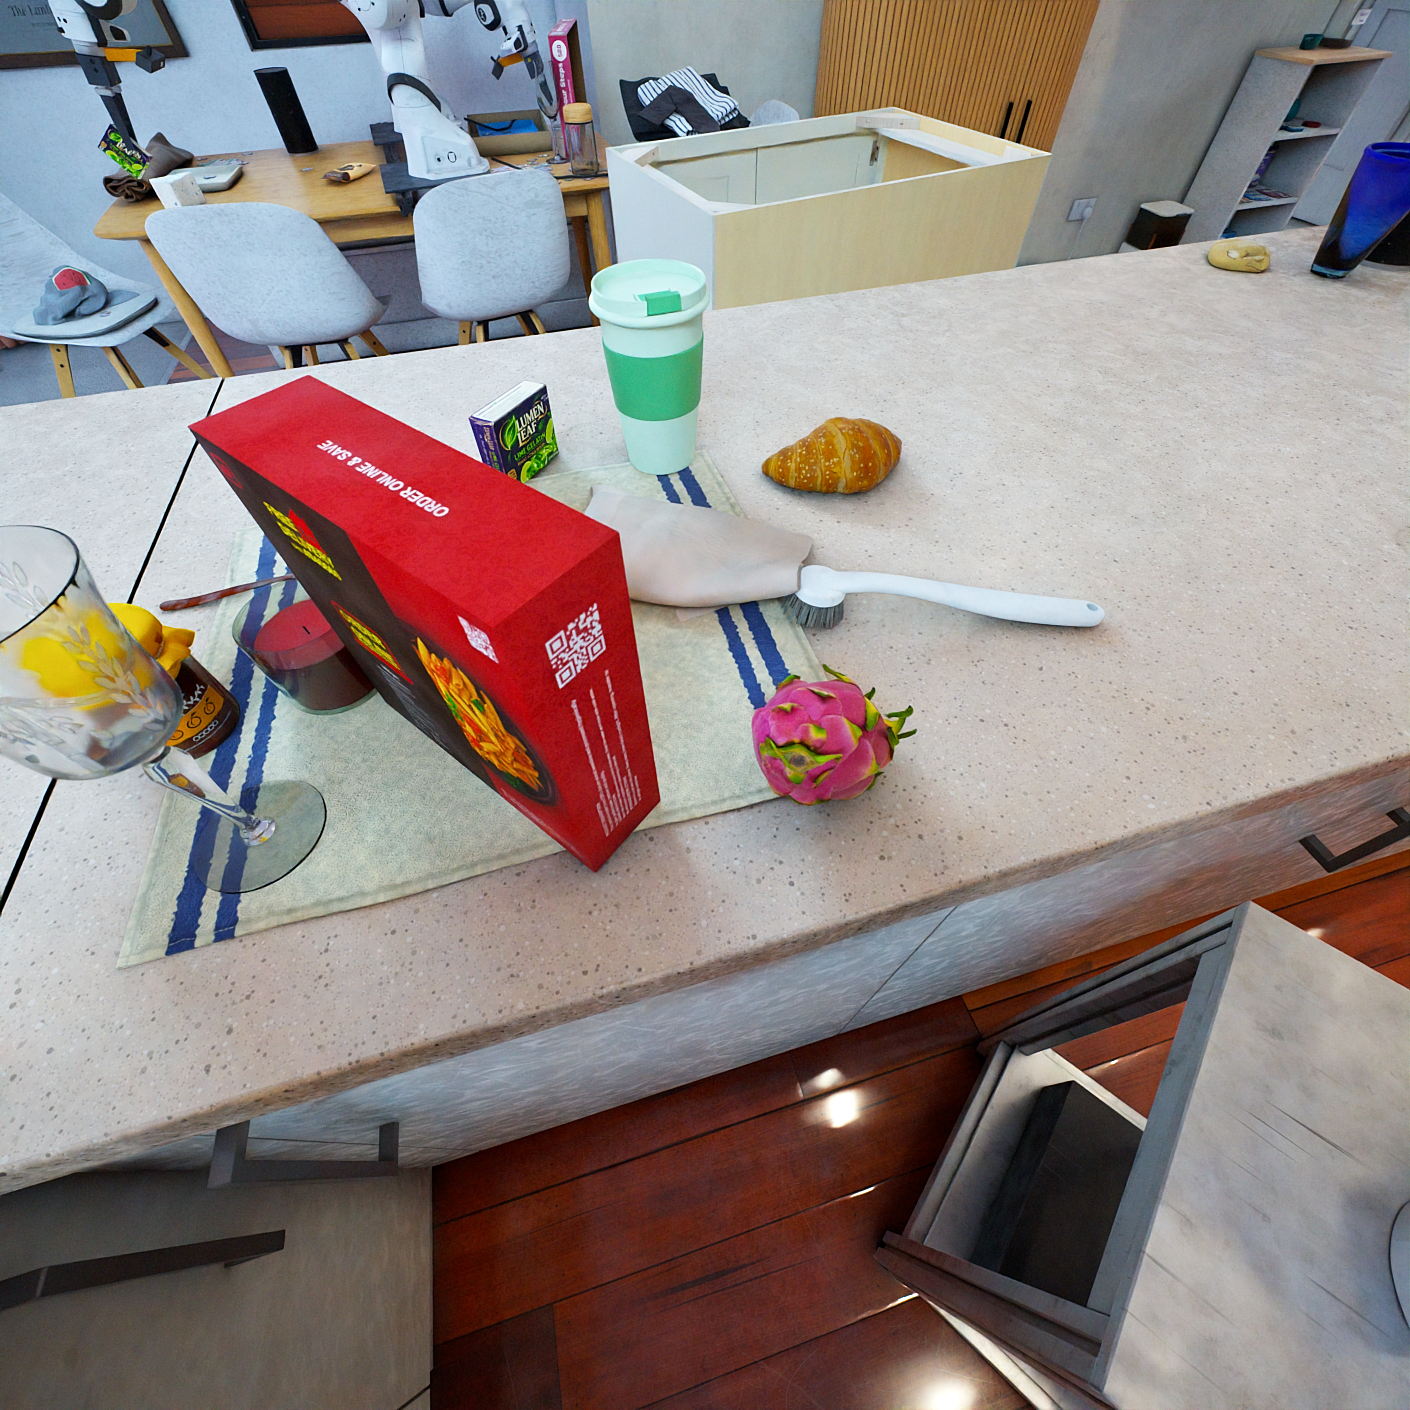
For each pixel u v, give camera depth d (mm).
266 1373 511
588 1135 1027
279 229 1564
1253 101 2652
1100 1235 751
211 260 1599
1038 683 452
